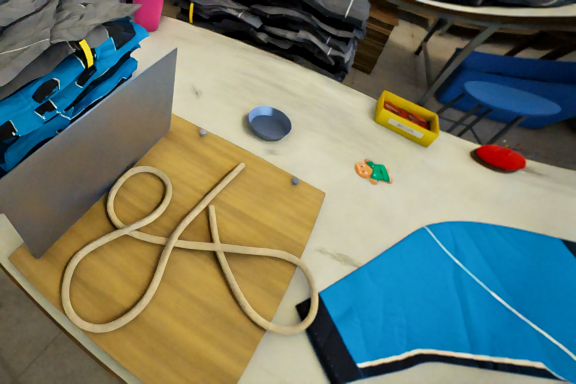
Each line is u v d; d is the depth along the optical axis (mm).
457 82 1753
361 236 502
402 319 389
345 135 692
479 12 1398
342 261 471
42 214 425
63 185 436
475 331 381
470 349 367
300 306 420
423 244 475
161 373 353
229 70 878
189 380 345
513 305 407
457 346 368
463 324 386
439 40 2701
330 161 634
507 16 1353
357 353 362
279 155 649
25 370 869
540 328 392
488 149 609
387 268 450
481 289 419
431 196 554
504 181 580
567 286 432
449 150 650
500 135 1262
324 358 360
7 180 337
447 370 352
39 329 973
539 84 1558
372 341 372
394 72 2182
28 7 652
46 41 537
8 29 615
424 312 395
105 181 539
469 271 437
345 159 637
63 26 614
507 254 460
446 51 2520
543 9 1376
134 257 476
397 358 357
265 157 645
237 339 382
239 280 445
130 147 558
